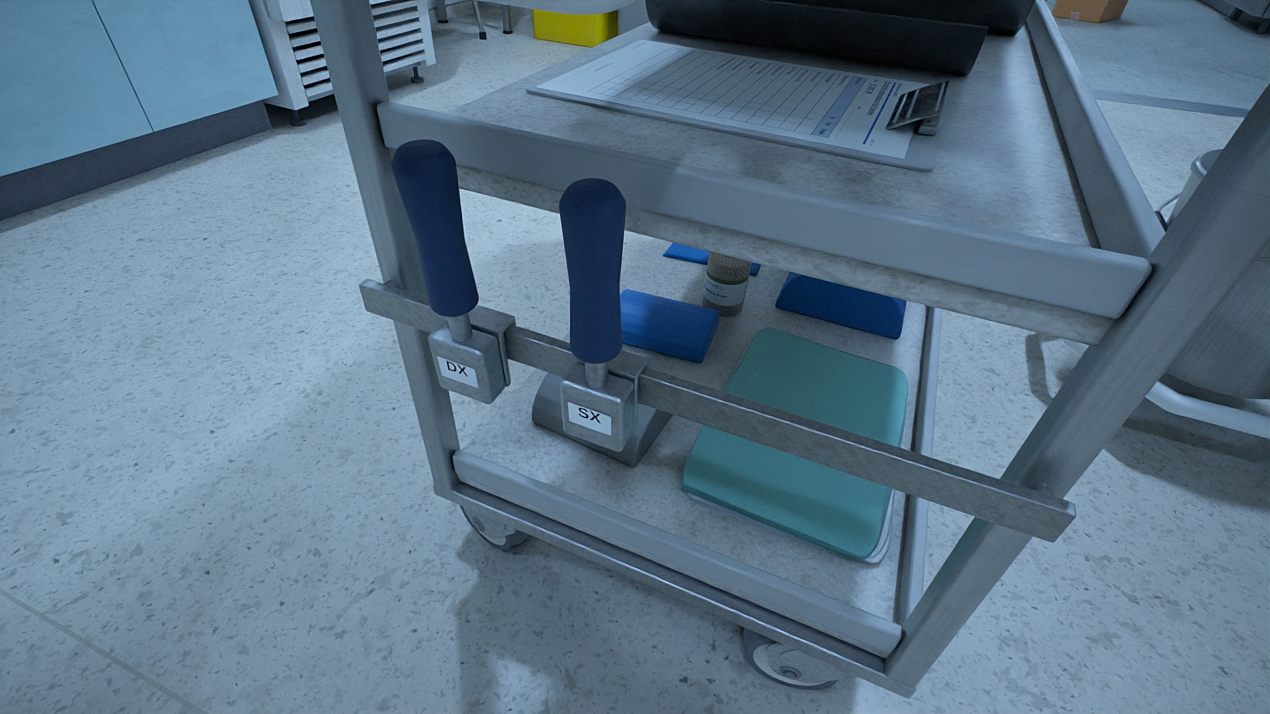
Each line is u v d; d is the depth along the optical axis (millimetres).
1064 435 316
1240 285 810
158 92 1412
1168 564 769
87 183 1400
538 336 408
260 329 1047
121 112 1359
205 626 653
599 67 566
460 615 673
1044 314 298
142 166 1490
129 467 810
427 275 358
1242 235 240
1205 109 2325
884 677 499
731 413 370
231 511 764
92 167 1400
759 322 839
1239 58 3022
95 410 886
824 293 824
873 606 522
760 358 747
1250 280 799
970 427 942
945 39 571
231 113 1647
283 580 696
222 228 1307
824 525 562
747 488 590
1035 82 605
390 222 431
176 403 903
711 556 520
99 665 620
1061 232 351
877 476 351
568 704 608
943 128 486
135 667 620
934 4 760
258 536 738
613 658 645
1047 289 285
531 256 1280
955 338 1121
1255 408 1008
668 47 639
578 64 574
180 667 621
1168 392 850
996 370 1054
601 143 428
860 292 802
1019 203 380
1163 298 263
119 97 1348
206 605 671
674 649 655
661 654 650
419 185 314
